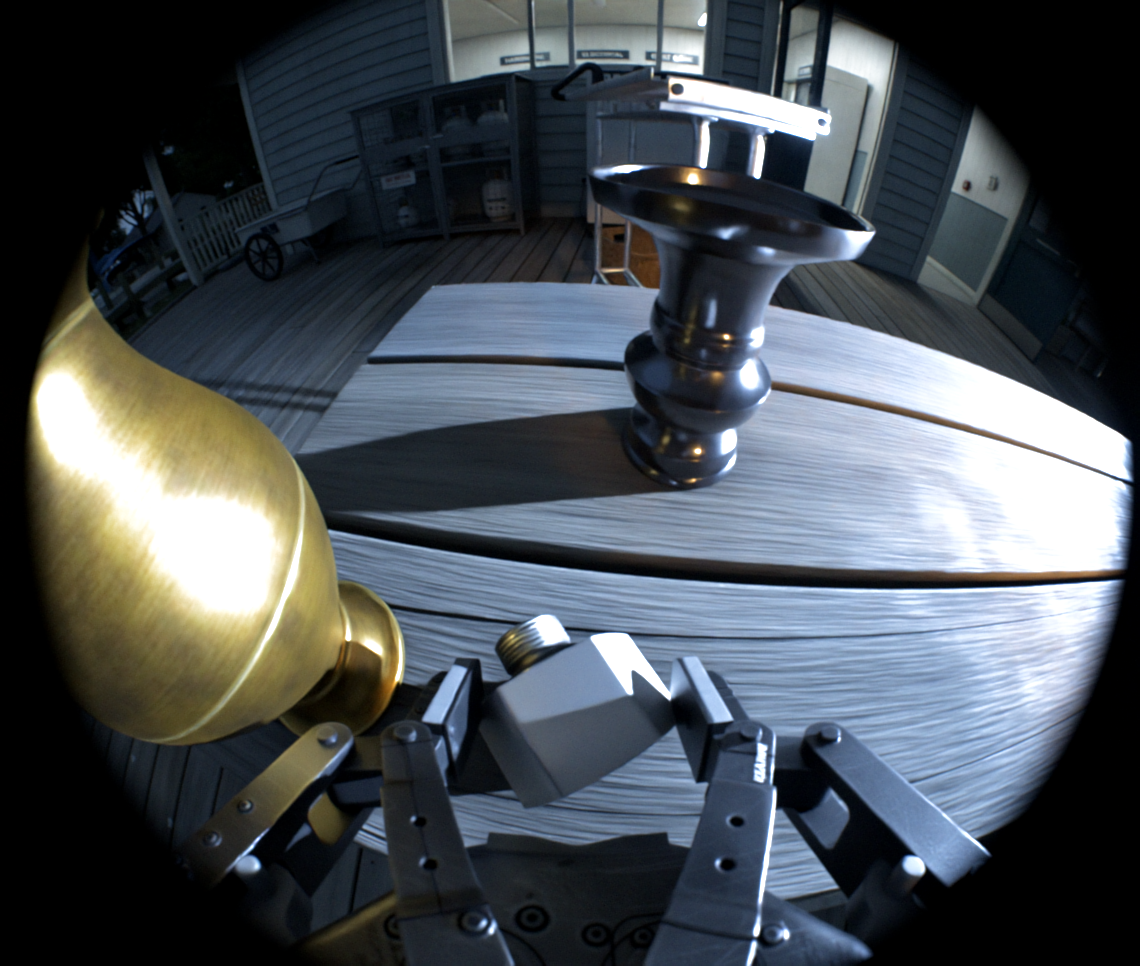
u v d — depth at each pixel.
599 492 0.212
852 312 1.813
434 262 2.207
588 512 0.204
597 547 0.191
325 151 2.250
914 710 0.126
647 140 1.750
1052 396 1.517
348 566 0.184
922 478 0.214
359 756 0.067
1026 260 1.592
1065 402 1.496
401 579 0.180
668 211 0.093
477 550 0.205
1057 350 2.002
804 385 0.273
